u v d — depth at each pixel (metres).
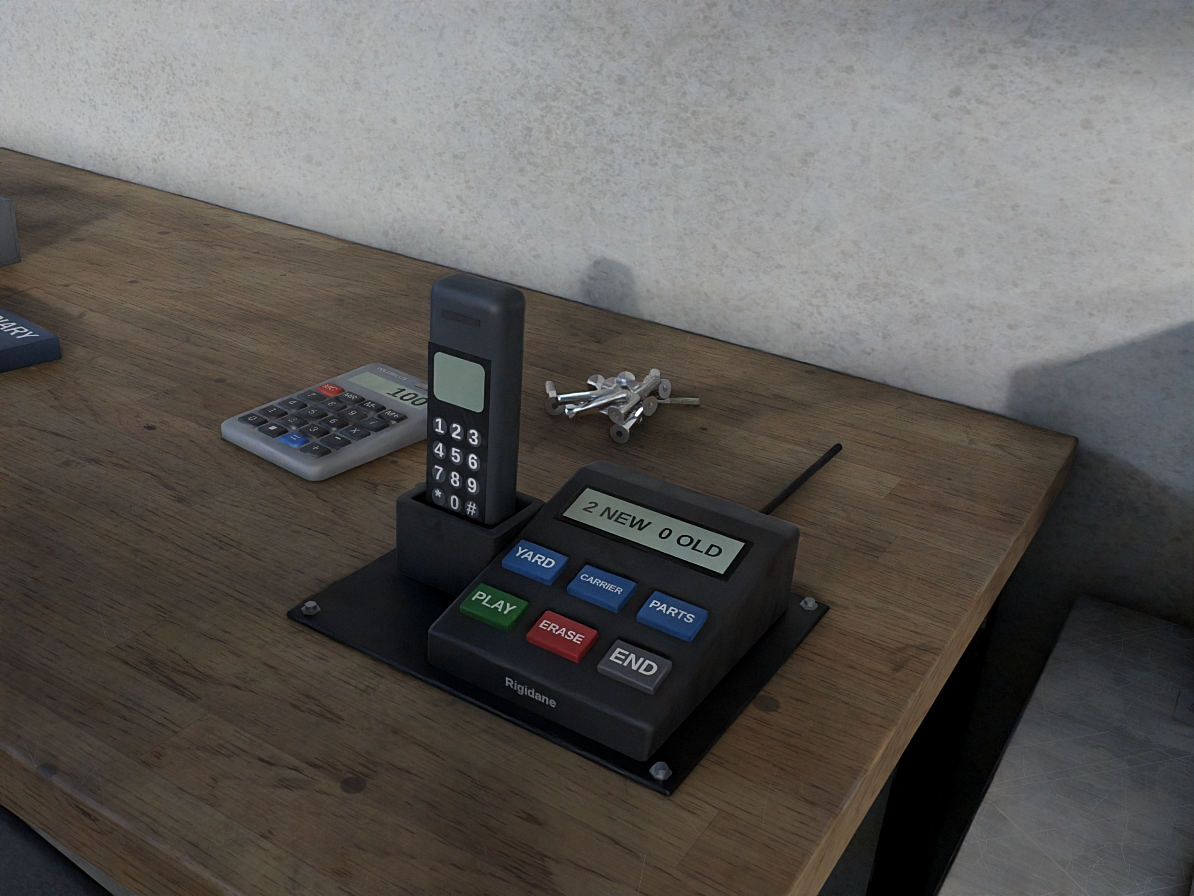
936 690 0.649
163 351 0.935
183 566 0.652
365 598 0.629
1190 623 0.937
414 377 0.873
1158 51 0.818
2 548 0.654
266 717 0.541
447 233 1.205
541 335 1.035
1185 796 0.738
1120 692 0.835
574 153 1.094
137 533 0.680
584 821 0.496
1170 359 0.880
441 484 0.630
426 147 1.182
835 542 0.733
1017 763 0.755
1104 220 0.872
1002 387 0.954
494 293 0.576
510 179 1.141
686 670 0.542
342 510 0.723
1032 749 0.769
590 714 0.533
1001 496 0.810
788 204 0.999
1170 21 0.808
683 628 0.555
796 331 1.034
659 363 0.994
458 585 0.631
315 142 1.259
